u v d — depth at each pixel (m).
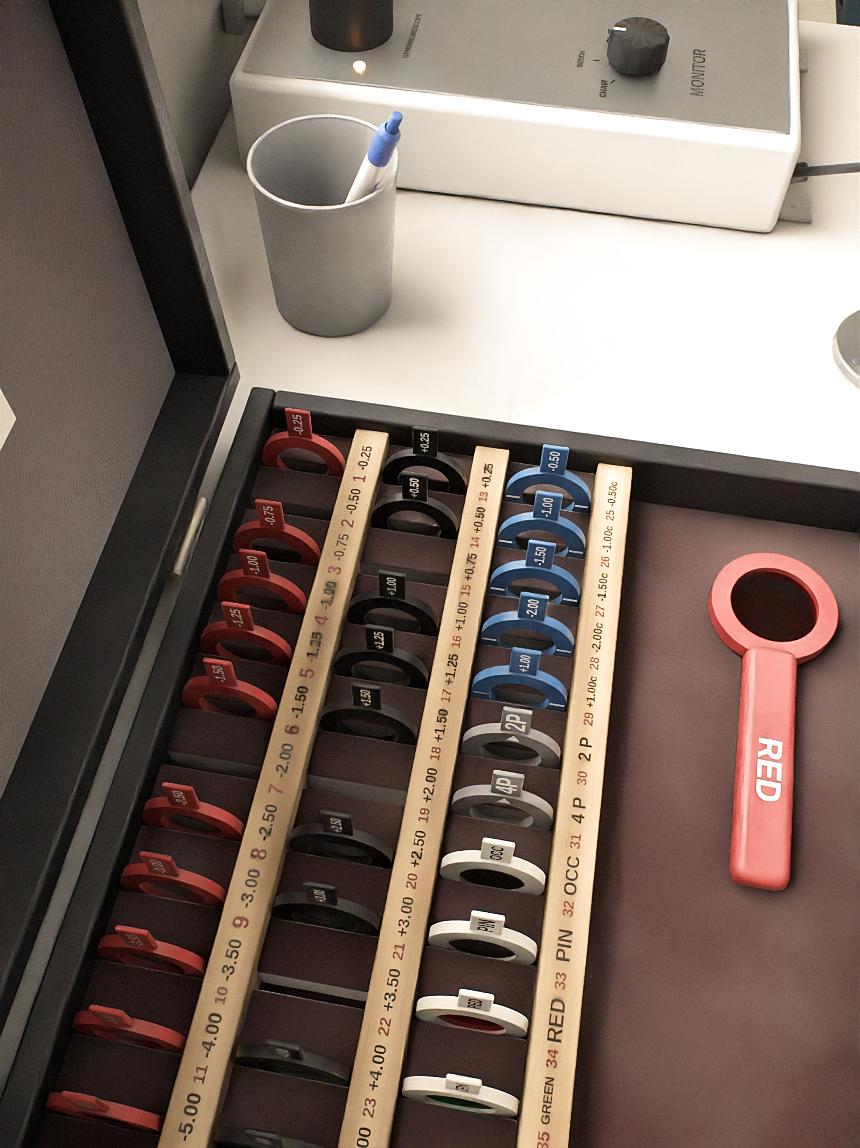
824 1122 0.374
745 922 0.411
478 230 0.643
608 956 0.404
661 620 0.483
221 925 0.385
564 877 0.396
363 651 0.431
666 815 0.434
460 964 0.386
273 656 0.447
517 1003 0.379
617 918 0.412
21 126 0.353
